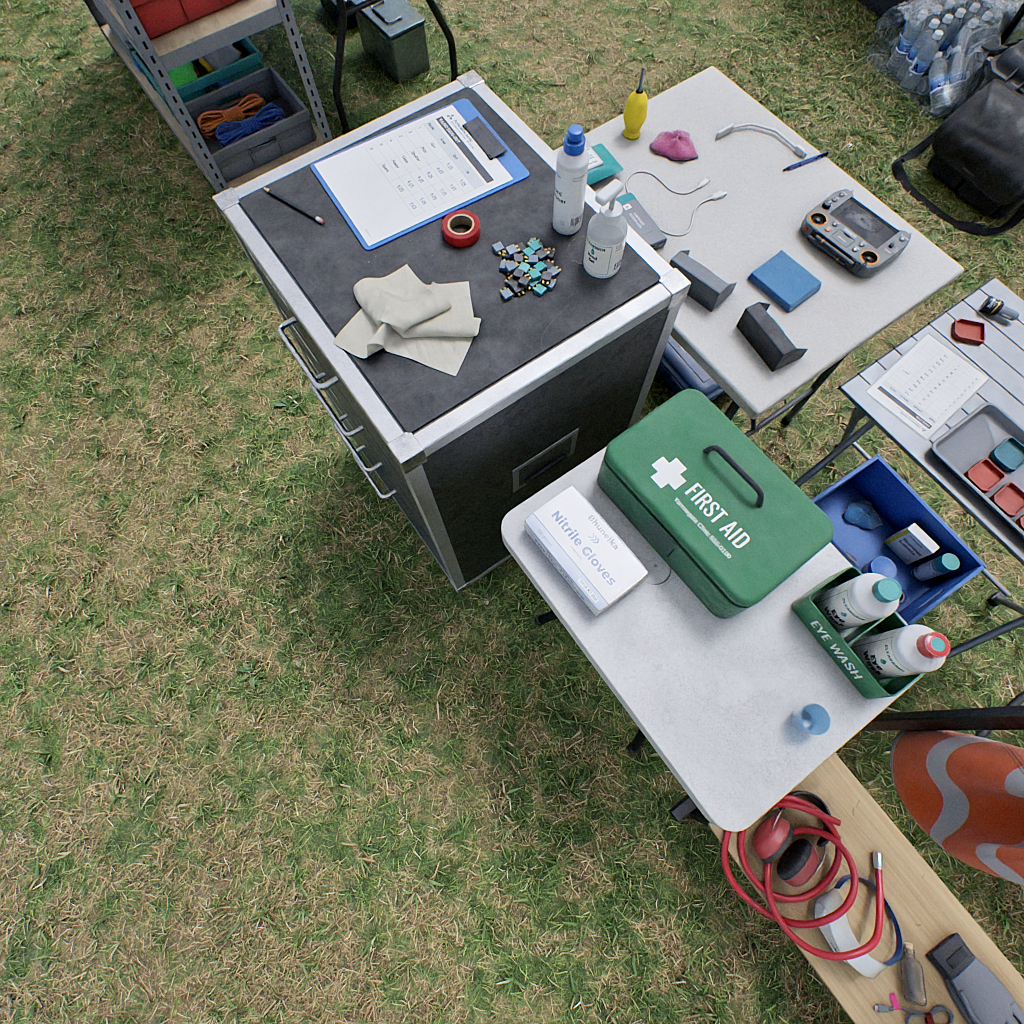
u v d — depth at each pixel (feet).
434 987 4.647
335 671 5.492
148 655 5.567
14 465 6.273
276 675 5.487
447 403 2.890
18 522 6.049
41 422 6.449
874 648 2.929
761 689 3.127
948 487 3.578
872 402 3.786
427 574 5.800
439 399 2.898
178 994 4.655
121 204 7.528
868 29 8.461
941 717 3.183
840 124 7.788
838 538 5.840
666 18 8.628
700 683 3.141
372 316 2.987
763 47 8.312
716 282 3.903
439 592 5.736
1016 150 6.597
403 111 3.608
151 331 6.844
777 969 4.656
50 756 5.272
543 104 8.047
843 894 4.220
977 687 5.364
